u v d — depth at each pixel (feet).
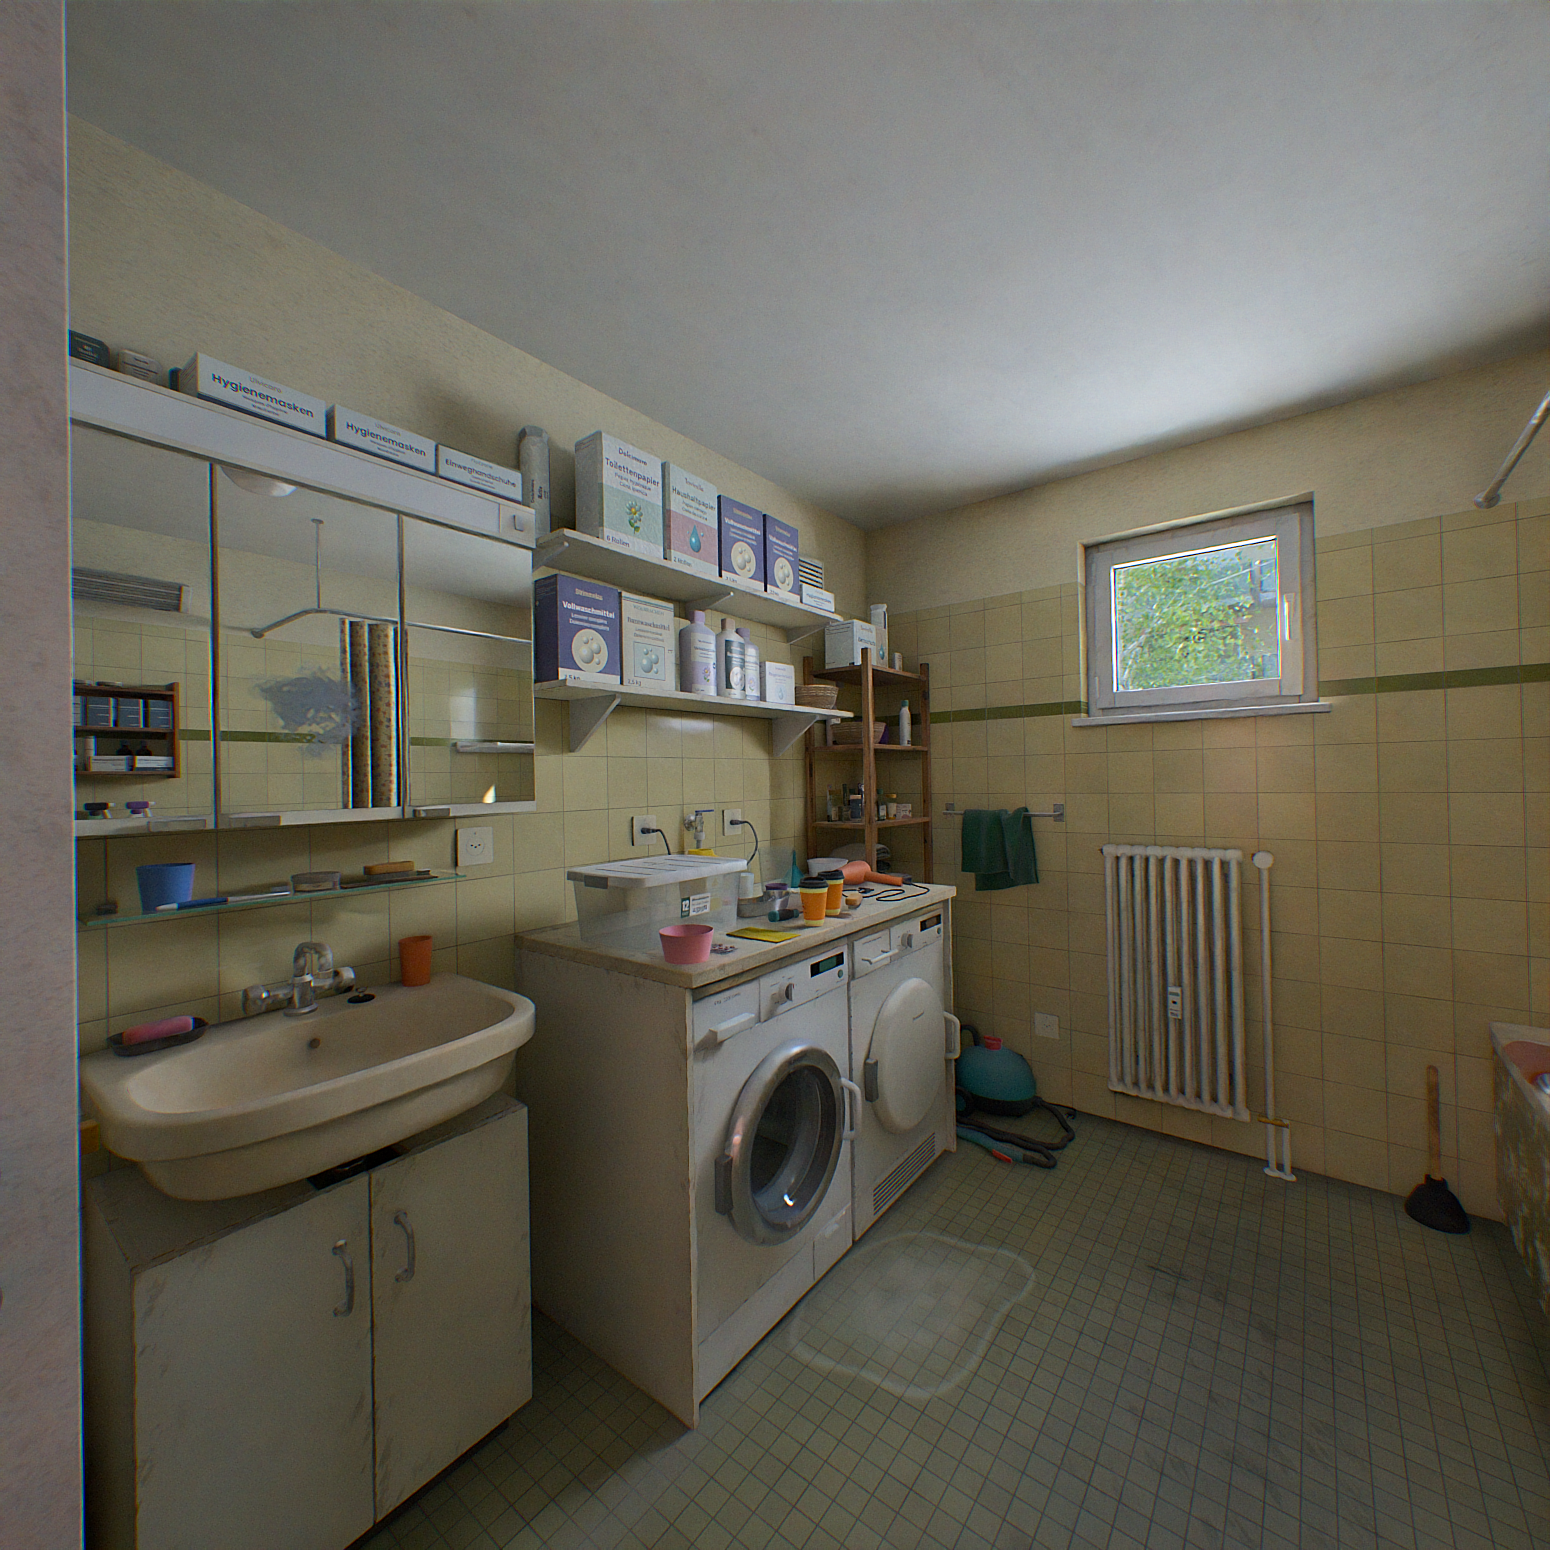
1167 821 7.980
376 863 4.902
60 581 1.534
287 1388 3.414
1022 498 8.976
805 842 9.024
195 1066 3.735
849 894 7.316
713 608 7.616
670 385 6.452
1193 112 3.874
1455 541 6.501
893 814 9.157
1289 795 7.283
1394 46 3.540
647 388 6.494
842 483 8.682
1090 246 4.847
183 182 4.130
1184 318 5.639
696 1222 4.604
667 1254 4.605
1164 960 8.008
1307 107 3.858
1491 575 6.356
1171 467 7.933
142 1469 2.992
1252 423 7.376
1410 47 3.546
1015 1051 9.076
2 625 1.463
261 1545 3.319
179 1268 3.102
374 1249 3.739
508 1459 4.299
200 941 4.122
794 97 3.744
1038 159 4.152
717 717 7.739
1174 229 4.709
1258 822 7.450
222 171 4.124
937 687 9.719
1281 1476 4.104
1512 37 3.507
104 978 3.793
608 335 5.711
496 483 5.112
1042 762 8.841
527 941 5.594
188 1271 3.126
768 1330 5.174
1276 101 3.820
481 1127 4.228
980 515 9.321
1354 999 6.970
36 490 1.507
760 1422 4.513
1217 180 4.324
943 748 9.669
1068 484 8.625
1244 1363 4.889
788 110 3.816
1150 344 5.975
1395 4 3.345
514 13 3.309
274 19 3.314
